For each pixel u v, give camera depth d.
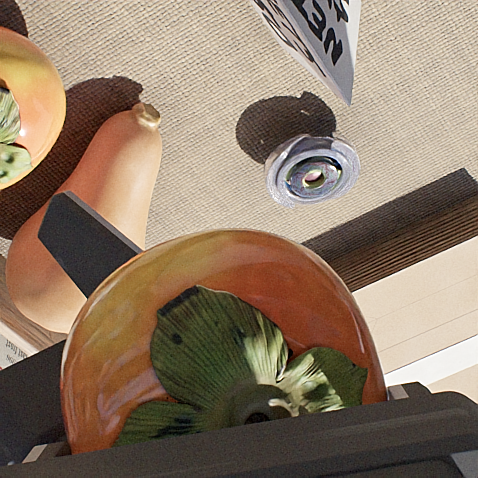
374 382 0.266
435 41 0.572
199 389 0.246
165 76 0.558
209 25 0.541
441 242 0.650
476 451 0.188
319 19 0.498
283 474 0.190
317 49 0.491
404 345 0.705
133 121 0.553
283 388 0.253
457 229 0.651
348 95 0.514
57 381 0.326
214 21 0.540
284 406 0.253
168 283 0.253
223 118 0.584
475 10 0.562
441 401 0.206
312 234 0.659
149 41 0.542
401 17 0.557
